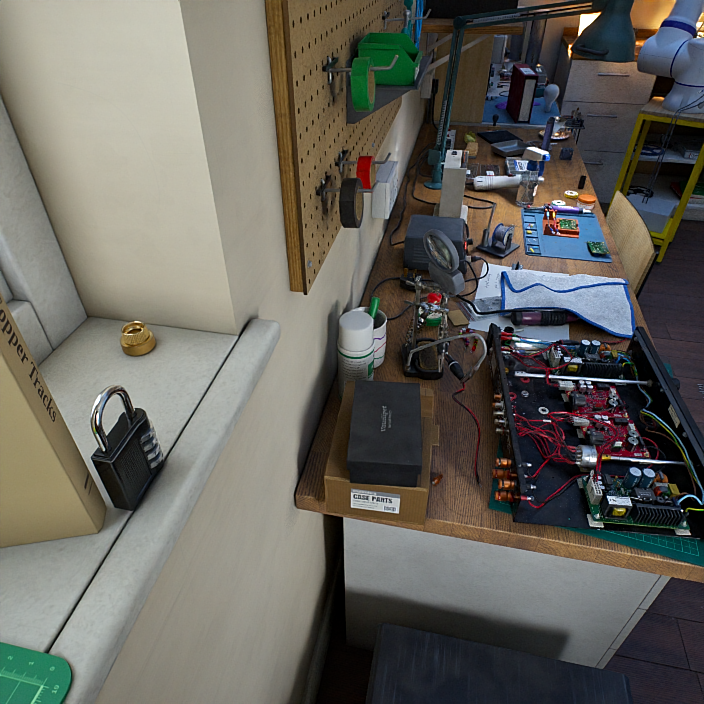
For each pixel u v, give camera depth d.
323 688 1.261
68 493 0.314
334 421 0.934
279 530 0.762
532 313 1.135
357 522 0.985
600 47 1.216
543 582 0.980
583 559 0.763
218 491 0.512
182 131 0.394
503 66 3.204
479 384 1.007
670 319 2.426
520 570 0.971
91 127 0.407
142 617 0.394
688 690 1.252
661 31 2.448
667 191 3.312
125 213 0.450
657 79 3.208
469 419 0.936
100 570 0.324
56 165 0.435
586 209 1.611
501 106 2.524
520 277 1.272
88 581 0.319
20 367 0.261
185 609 0.469
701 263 2.823
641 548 0.737
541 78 2.908
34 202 0.448
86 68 0.379
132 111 0.392
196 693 0.521
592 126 2.970
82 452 0.395
